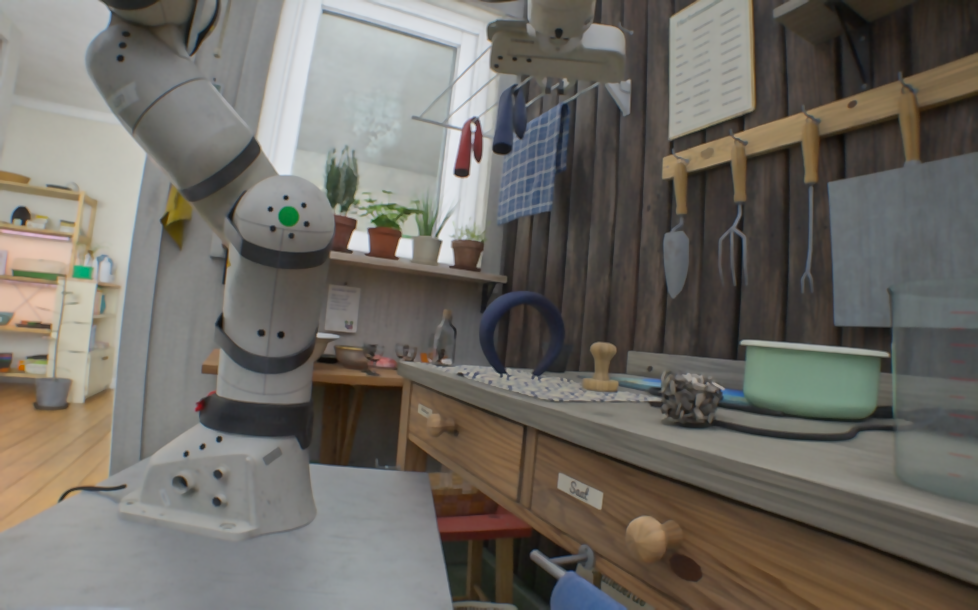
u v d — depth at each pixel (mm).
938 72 660
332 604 394
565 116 1511
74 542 423
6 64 2062
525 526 1127
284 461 544
